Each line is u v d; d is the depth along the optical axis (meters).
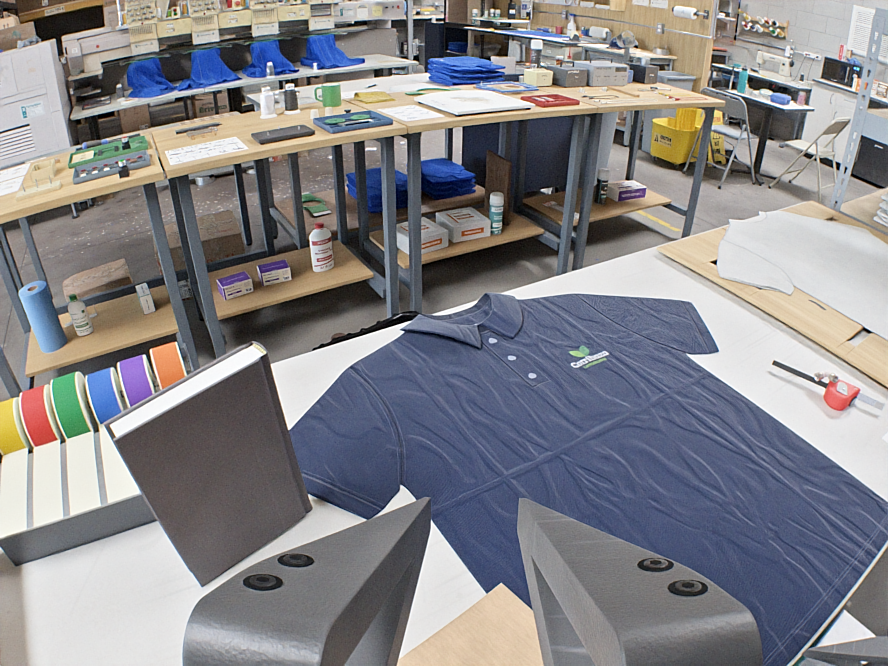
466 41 7.514
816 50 5.197
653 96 2.691
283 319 2.535
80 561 0.520
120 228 3.477
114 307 2.210
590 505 0.604
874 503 0.571
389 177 2.061
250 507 0.520
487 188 2.965
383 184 2.088
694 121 4.413
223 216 2.808
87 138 5.892
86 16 6.804
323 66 4.253
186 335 1.945
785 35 5.433
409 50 5.501
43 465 0.557
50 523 0.494
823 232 1.230
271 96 2.089
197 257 1.828
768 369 0.813
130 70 3.736
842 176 1.413
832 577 0.492
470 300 2.677
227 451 0.472
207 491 0.471
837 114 4.805
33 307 1.813
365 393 0.767
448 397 0.761
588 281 1.041
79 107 3.666
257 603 0.069
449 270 2.926
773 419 0.714
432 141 5.031
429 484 0.635
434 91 2.537
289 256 2.581
